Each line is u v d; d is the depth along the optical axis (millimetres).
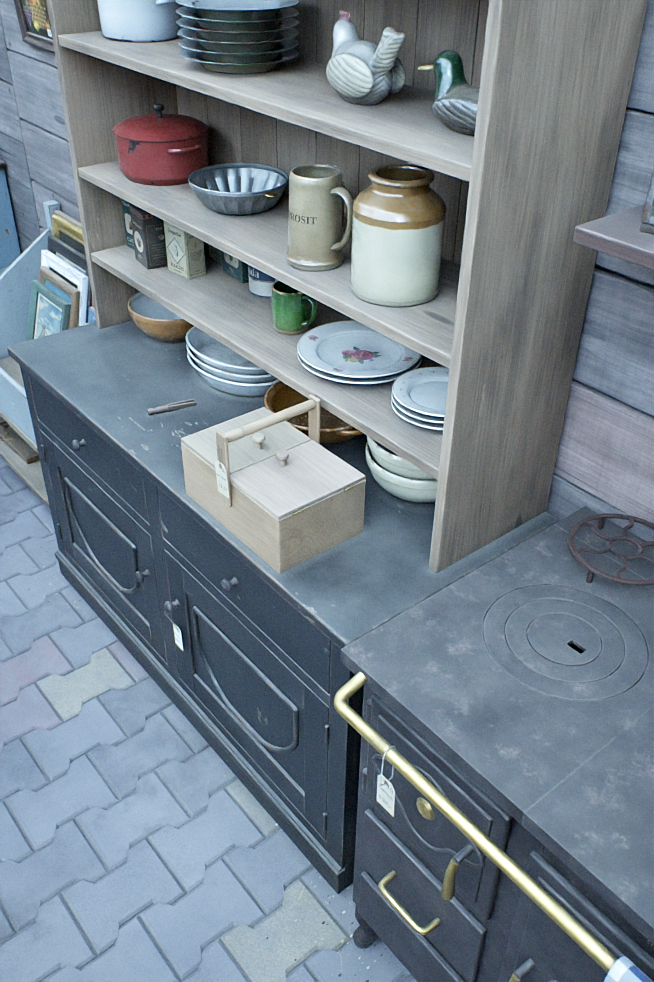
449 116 1253
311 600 1457
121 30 1809
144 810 1971
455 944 1364
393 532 1607
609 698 1205
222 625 1797
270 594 1569
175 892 1816
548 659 1262
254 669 1751
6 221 3260
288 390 1916
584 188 1276
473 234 1172
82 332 2254
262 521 1486
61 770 2052
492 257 1216
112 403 1967
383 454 1591
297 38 1710
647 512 1496
